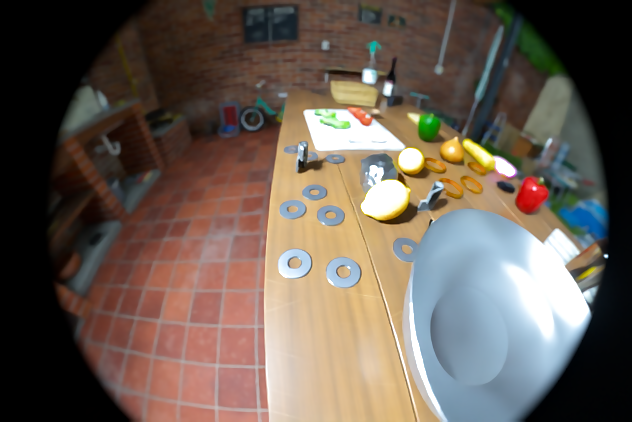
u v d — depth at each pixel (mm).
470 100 2658
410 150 354
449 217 187
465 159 515
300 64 2116
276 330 175
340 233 274
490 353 143
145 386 469
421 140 575
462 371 136
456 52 2012
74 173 678
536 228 304
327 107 784
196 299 842
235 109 2283
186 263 987
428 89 2523
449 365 143
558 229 307
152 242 1059
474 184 406
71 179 697
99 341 524
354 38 1910
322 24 1733
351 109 664
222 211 1323
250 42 1751
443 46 1950
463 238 213
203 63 1793
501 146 2940
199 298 850
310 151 443
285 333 174
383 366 152
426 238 169
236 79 2090
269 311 189
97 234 939
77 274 685
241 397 552
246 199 1428
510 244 189
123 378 454
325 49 1999
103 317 620
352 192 342
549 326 123
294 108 756
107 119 853
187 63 1721
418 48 2017
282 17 1587
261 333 774
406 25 1763
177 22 1284
